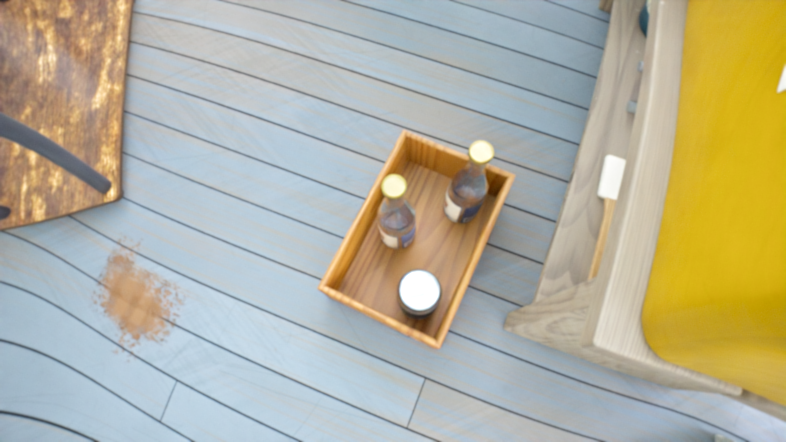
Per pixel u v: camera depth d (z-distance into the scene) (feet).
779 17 0.763
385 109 2.757
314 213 2.545
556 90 2.772
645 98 1.125
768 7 0.806
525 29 2.933
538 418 2.162
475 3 3.014
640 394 2.173
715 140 0.808
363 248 2.443
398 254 2.427
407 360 2.272
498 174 2.256
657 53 1.146
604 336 0.911
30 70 2.793
